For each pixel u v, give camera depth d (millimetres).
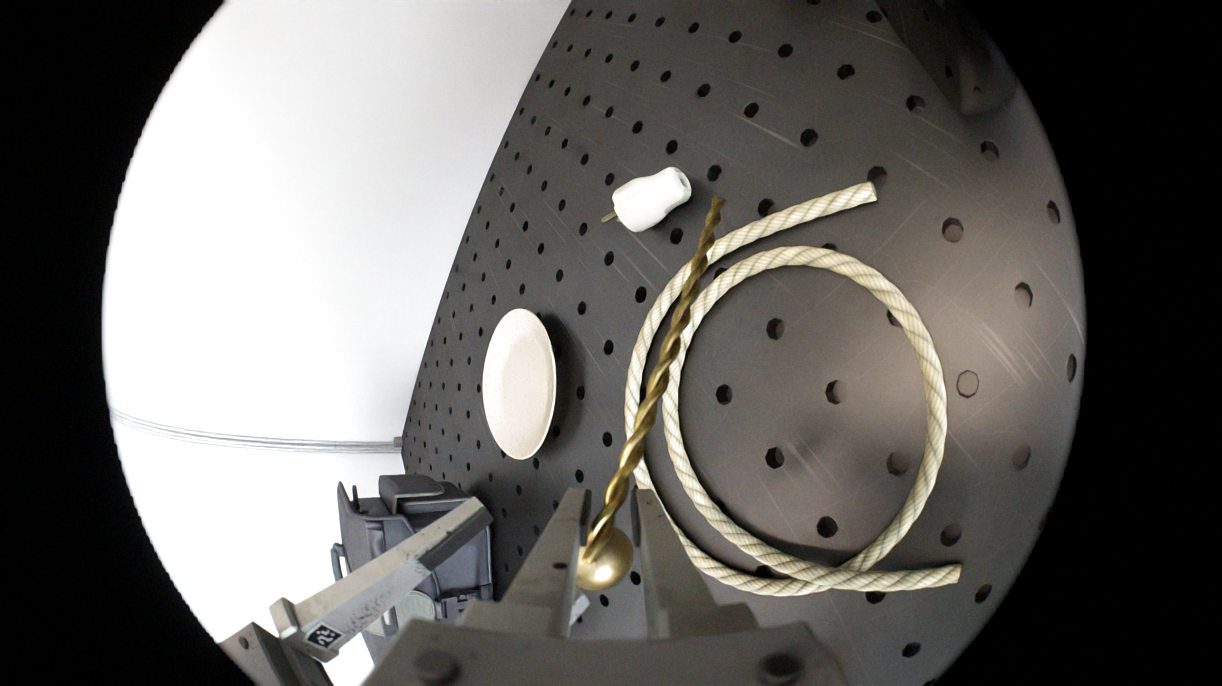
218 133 337
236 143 364
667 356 169
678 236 300
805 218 206
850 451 182
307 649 91
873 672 131
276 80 346
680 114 294
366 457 807
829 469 189
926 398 153
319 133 426
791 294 219
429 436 691
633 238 325
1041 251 102
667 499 274
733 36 257
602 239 356
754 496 223
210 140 334
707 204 270
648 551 97
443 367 648
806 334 210
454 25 419
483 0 410
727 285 245
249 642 70
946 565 124
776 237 228
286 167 428
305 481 678
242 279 481
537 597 74
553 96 454
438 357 672
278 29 300
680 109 294
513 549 435
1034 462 96
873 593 160
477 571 447
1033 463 96
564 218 406
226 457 593
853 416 183
